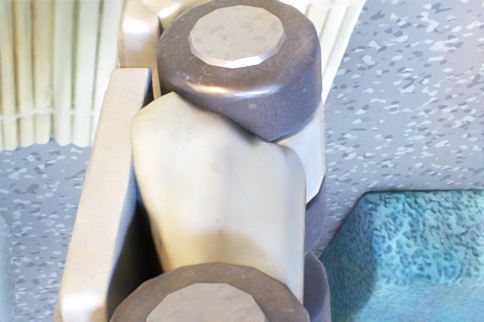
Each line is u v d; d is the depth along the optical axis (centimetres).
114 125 10.8
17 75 30.3
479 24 32.2
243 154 10.8
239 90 11.0
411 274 39.9
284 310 8.9
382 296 40.5
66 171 36.9
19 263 42.8
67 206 39.1
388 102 35.5
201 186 10.3
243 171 10.7
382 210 40.6
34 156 35.8
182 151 10.5
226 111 11.0
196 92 11.0
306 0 28.3
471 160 39.7
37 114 32.1
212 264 9.3
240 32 11.5
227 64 11.2
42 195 38.2
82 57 29.7
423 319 43.1
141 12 12.1
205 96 11.0
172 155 10.5
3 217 39.3
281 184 10.9
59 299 9.6
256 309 8.9
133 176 10.5
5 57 29.3
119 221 9.9
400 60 33.4
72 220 40.1
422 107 36.0
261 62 11.2
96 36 29.1
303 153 11.6
